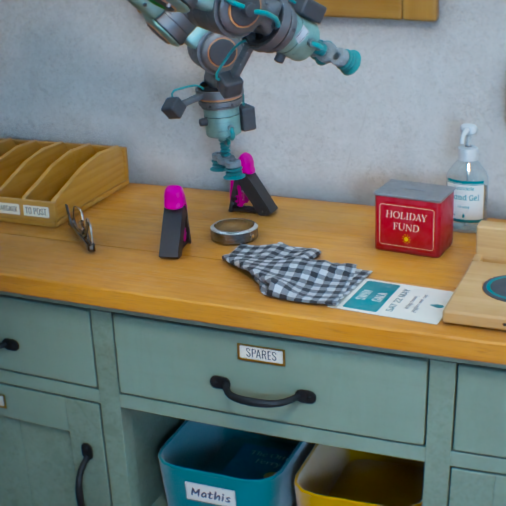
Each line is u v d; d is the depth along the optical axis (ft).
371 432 4.514
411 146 5.535
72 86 6.227
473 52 5.223
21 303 5.037
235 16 3.612
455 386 4.289
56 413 5.204
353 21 5.416
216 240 5.190
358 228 5.330
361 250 5.040
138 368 4.889
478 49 5.208
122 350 4.889
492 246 4.725
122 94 6.112
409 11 5.193
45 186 5.720
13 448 5.458
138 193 6.006
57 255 5.118
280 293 4.504
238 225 5.350
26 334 5.094
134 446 5.201
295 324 4.380
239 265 4.794
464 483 4.421
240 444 6.058
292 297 4.484
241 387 4.697
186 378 4.799
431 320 4.259
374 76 5.479
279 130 5.803
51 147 6.068
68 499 5.430
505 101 5.247
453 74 5.306
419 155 5.535
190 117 5.991
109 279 4.805
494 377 4.193
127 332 4.840
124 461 5.139
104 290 4.710
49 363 5.101
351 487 5.591
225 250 5.103
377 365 4.387
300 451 5.380
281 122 5.782
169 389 4.861
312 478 5.284
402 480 5.629
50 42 6.180
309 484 5.244
